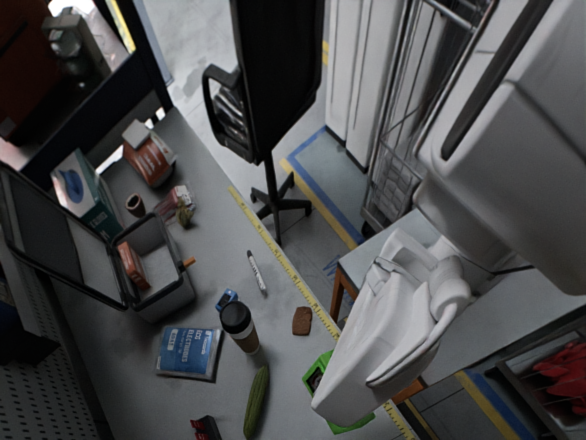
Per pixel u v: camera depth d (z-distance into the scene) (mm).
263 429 400
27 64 504
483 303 392
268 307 421
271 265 428
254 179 1528
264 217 1407
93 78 502
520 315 377
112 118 517
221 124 991
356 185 1350
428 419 1137
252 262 423
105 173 564
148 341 480
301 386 391
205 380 438
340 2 993
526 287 379
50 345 417
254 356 418
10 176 322
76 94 575
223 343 436
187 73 1776
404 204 996
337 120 1318
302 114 974
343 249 1330
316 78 880
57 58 521
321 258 1357
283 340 407
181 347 431
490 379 1090
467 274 349
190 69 1772
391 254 128
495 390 1081
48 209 357
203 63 1745
